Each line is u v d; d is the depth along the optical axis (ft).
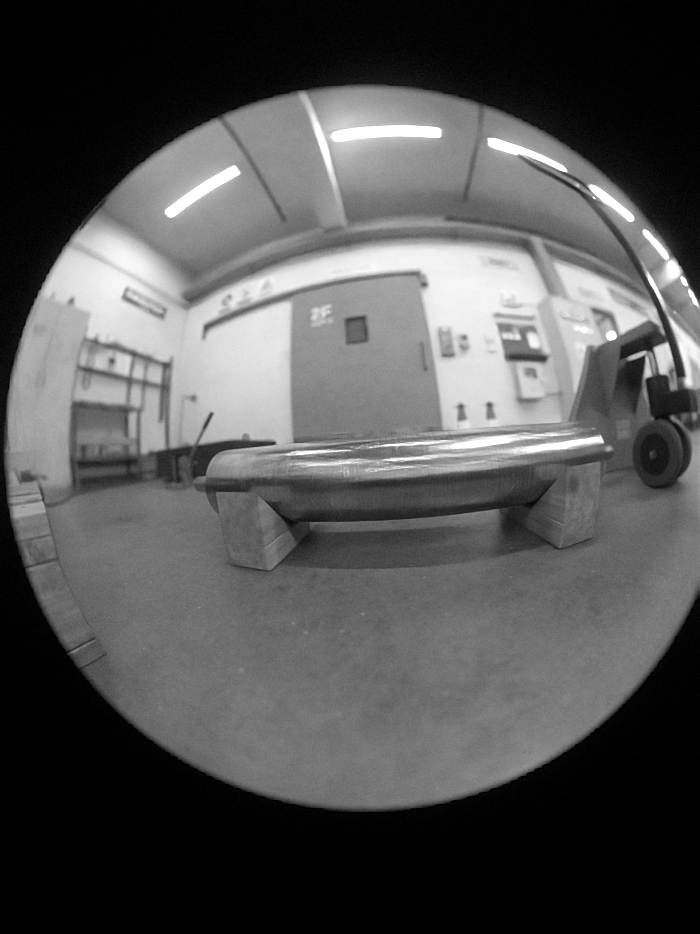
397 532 1.319
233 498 0.902
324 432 7.407
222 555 1.010
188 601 0.563
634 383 1.217
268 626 0.526
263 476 1.032
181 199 3.145
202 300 8.301
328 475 0.985
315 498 0.992
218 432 8.258
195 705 0.167
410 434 1.089
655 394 0.789
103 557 0.624
